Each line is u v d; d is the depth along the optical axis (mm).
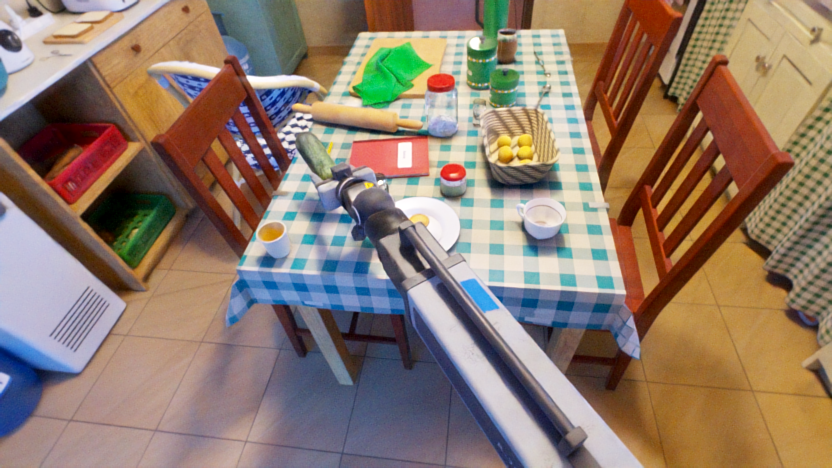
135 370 1563
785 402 1338
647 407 1355
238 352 1585
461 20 3531
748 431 1289
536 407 420
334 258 888
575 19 2839
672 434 1297
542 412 417
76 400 1500
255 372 1527
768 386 1374
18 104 1238
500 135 1126
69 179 1475
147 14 1692
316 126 1233
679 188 979
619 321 824
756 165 724
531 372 448
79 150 1655
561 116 1184
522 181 990
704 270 1694
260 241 850
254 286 920
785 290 1609
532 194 979
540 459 392
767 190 708
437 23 3522
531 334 1555
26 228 1334
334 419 1395
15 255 1306
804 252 1465
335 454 1323
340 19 3033
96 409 1472
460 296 484
